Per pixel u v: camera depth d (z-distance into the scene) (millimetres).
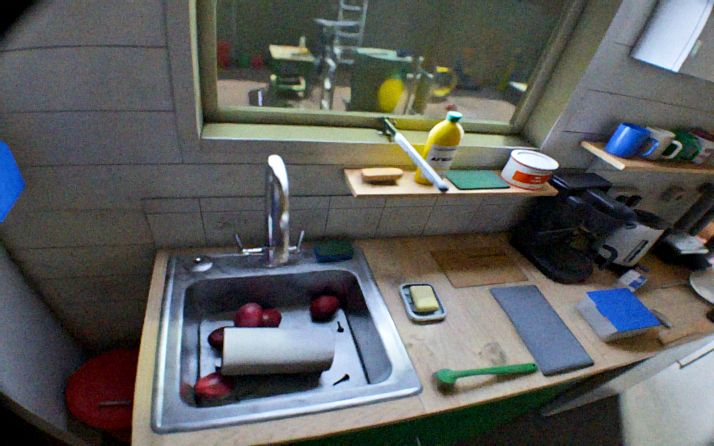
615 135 943
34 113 604
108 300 1045
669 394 1707
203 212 882
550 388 889
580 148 1049
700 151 959
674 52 724
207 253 949
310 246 1042
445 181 918
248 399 794
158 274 864
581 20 821
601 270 1164
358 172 886
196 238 940
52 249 849
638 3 725
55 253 861
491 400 740
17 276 849
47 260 870
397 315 879
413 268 1031
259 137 776
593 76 852
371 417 657
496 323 905
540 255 1131
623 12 731
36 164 679
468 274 1040
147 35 568
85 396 954
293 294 1008
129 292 1041
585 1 796
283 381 847
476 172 974
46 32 509
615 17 738
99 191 768
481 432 1262
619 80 887
